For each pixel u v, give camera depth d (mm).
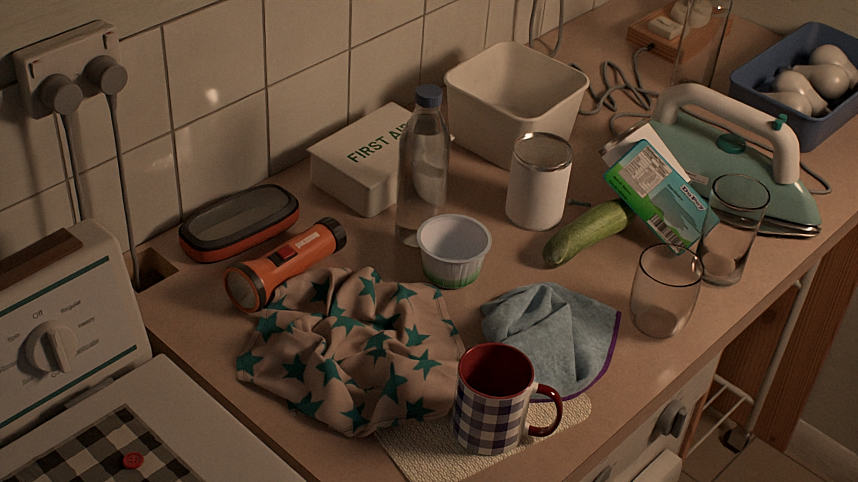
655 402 1292
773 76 1840
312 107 1550
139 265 1428
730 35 1947
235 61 1393
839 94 1762
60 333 1157
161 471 1118
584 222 1455
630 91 1783
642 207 1466
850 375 2189
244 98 1442
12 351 1139
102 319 1210
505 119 1537
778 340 2144
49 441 1138
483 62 1660
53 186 1277
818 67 1772
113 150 1316
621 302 1399
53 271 1152
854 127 1743
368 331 1311
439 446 1202
